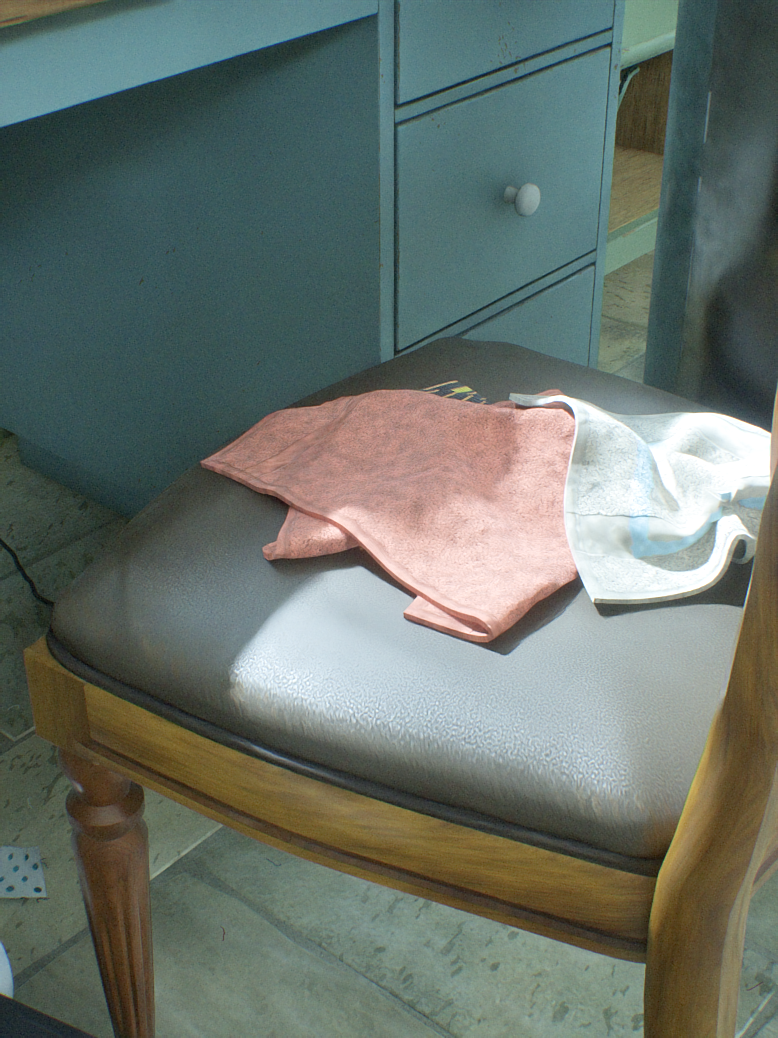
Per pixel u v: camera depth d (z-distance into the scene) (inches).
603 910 31.58
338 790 33.05
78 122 62.48
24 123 64.84
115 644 35.30
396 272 55.65
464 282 58.91
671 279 47.15
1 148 66.62
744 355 44.61
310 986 49.50
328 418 41.47
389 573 35.67
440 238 56.78
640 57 82.14
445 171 55.62
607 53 60.93
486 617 33.73
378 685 33.21
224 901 52.56
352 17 49.30
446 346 46.88
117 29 42.39
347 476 38.62
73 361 69.64
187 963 50.30
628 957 31.91
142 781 36.37
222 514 38.42
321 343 58.41
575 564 35.77
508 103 57.10
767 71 40.73
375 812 32.83
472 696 32.73
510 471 38.21
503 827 31.57
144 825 40.56
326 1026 48.18
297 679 33.58
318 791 33.25
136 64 43.31
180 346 64.11
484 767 31.64
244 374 62.13
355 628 34.56
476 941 51.05
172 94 58.16
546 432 38.42
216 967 50.15
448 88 54.46
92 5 41.48
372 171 53.16
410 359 46.18
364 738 32.49
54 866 53.95
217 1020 48.37
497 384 44.06
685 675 33.15
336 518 36.64
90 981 49.67
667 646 33.87
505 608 34.01
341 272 56.16
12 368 73.19
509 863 31.99
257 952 50.68
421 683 33.13
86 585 36.62
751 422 45.28
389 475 38.40
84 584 36.66
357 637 34.33
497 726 32.10
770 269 42.84
